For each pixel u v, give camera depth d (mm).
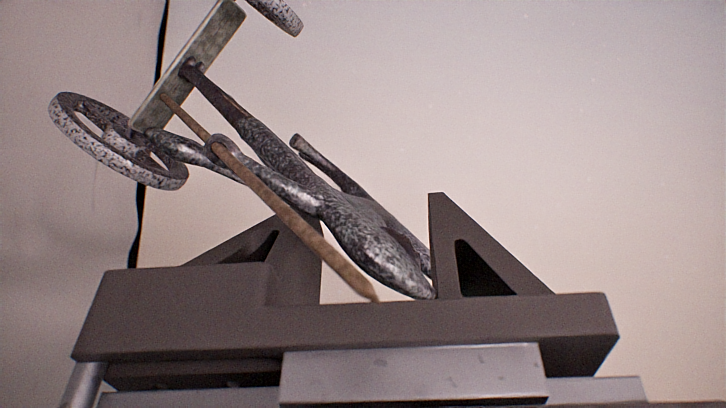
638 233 538
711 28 535
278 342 77
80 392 81
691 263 542
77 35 364
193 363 87
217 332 79
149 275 88
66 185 384
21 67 306
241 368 86
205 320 81
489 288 117
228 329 80
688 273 542
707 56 535
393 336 76
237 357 87
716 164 539
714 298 544
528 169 531
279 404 74
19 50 302
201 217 518
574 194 534
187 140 153
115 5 416
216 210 518
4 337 329
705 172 539
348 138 522
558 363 82
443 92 524
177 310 83
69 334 405
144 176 144
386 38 520
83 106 157
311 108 519
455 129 526
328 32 517
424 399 72
